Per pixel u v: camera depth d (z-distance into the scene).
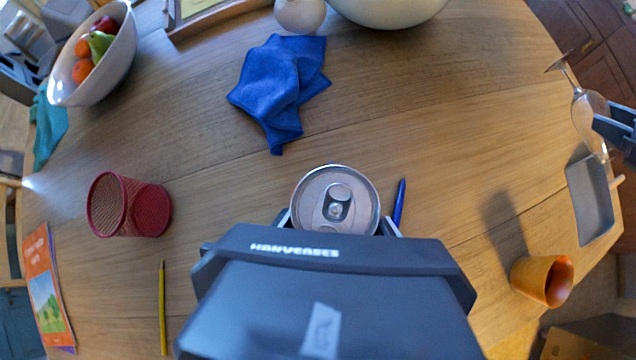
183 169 0.319
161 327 0.266
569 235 0.259
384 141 0.310
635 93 0.419
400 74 0.330
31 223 0.324
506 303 0.251
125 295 0.284
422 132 0.309
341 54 0.342
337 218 0.143
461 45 0.338
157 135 0.334
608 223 0.243
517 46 0.336
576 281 0.239
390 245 0.089
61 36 0.654
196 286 0.085
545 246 0.261
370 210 0.144
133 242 0.301
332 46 0.346
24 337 0.514
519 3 0.366
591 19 0.524
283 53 0.313
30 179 0.350
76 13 0.599
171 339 0.268
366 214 0.144
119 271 0.292
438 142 0.305
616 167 0.646
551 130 0.298
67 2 0.544
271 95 0.295
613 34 0.428
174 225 0.303
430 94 0.321
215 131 0.328
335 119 0.320
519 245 0.267
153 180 0.319
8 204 0.837
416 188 0.295
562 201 0.272
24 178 0.354
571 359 0.487
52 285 0.278
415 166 0.300
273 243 0.087
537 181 0.283
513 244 0.268
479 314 0.252
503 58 0.330
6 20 0.474
